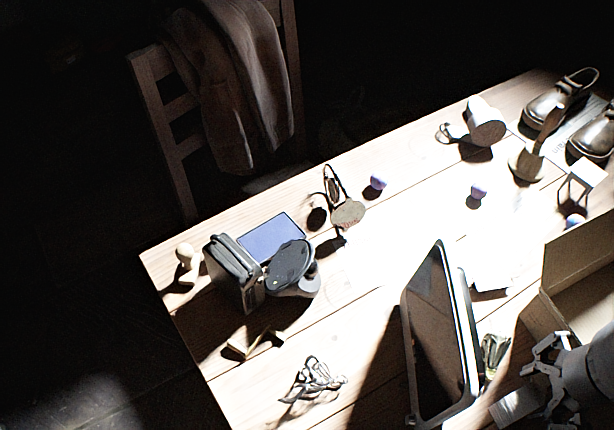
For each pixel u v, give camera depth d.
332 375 0.695
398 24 2.221
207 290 0.805
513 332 0.659
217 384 0.726
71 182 2.076
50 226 1.976
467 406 0.483
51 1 2.285
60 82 2.502
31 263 1.903
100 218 1.935
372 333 0.711
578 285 0.660
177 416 1.488
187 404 1.500
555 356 0.603
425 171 0.831
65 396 1.599
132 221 1.891
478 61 1.983
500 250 0.724
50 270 1.866
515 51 1.975
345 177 0.859
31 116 2.400
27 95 2.516
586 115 0.809
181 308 0.799
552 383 0.509
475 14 2.169
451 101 1.885
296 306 0.759
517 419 0.546
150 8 2.544
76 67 2.552
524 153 0.755
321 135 1.721
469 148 0.837
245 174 1.172
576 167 0.698
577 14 2.033
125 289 1.748
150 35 2.561
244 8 0.810
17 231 2.009
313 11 2.396
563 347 0.494
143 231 1.856
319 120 1.960
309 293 0.715
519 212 0.748
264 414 0.690
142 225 1.872
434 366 0.565
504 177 0.790
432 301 0.582
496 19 2.120
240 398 0.709
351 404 0.675
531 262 0.703
